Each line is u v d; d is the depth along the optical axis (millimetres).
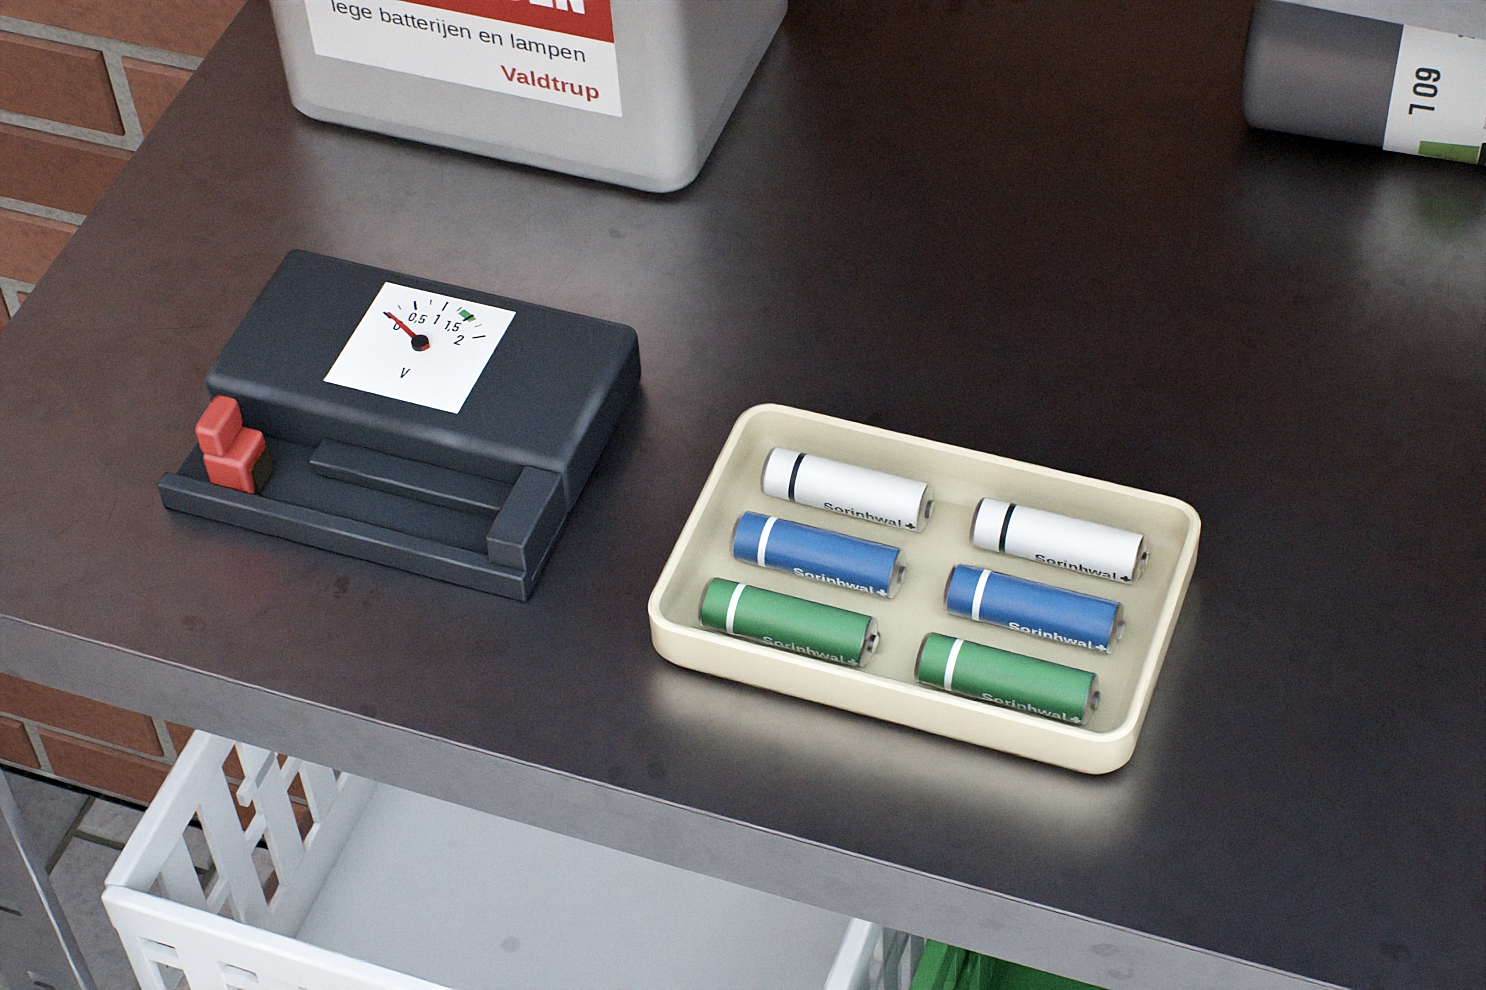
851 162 911
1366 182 893
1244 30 947
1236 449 819
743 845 748
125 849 996
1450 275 864
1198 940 709
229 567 807
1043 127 918
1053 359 847
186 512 821
